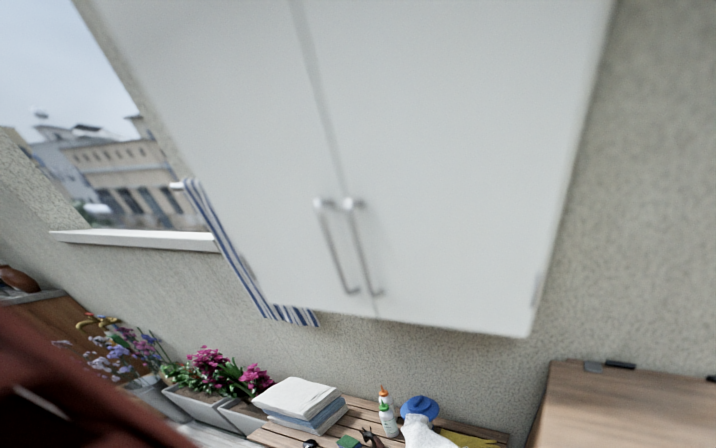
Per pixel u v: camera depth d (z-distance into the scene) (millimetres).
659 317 558
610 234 486
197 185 631
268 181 391
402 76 266
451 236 360
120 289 1264
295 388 1036
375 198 358
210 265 922
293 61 286
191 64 319
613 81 365
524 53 231
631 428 477
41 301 1433
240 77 312
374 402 1194
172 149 659
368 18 246
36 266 1394
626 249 494
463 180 310
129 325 1535
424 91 268
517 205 310
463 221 342
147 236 903
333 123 314
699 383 595
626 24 332
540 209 305
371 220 381
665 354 609
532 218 314
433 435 818
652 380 606
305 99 306
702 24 315
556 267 556
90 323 1477
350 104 296
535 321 660
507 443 1087
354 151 327
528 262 350
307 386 1042
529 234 327
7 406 373
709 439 454
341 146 328
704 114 360
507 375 820
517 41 227
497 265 366
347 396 1233
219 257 878
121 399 274
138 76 349
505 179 297
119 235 950
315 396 992
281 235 452
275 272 519
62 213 1110
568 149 263
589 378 614
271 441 999
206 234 939
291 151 351
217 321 1173
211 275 959
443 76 257
